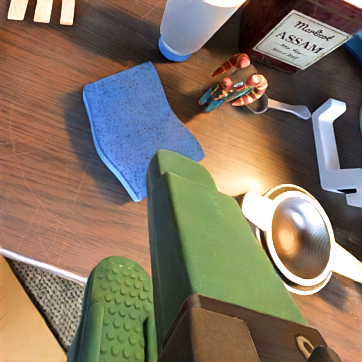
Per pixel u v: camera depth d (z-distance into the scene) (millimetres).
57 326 797
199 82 293
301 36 281
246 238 77
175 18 228
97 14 289
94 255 194
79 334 93
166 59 292
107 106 219
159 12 319
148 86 240
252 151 276
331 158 293
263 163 273
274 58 319
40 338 765
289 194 224
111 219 208
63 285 842
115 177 222
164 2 329
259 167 270
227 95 243
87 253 193
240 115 291
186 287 52
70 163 216
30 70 239
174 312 52
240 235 77
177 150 222
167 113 234
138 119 223
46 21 251
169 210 75
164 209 78
